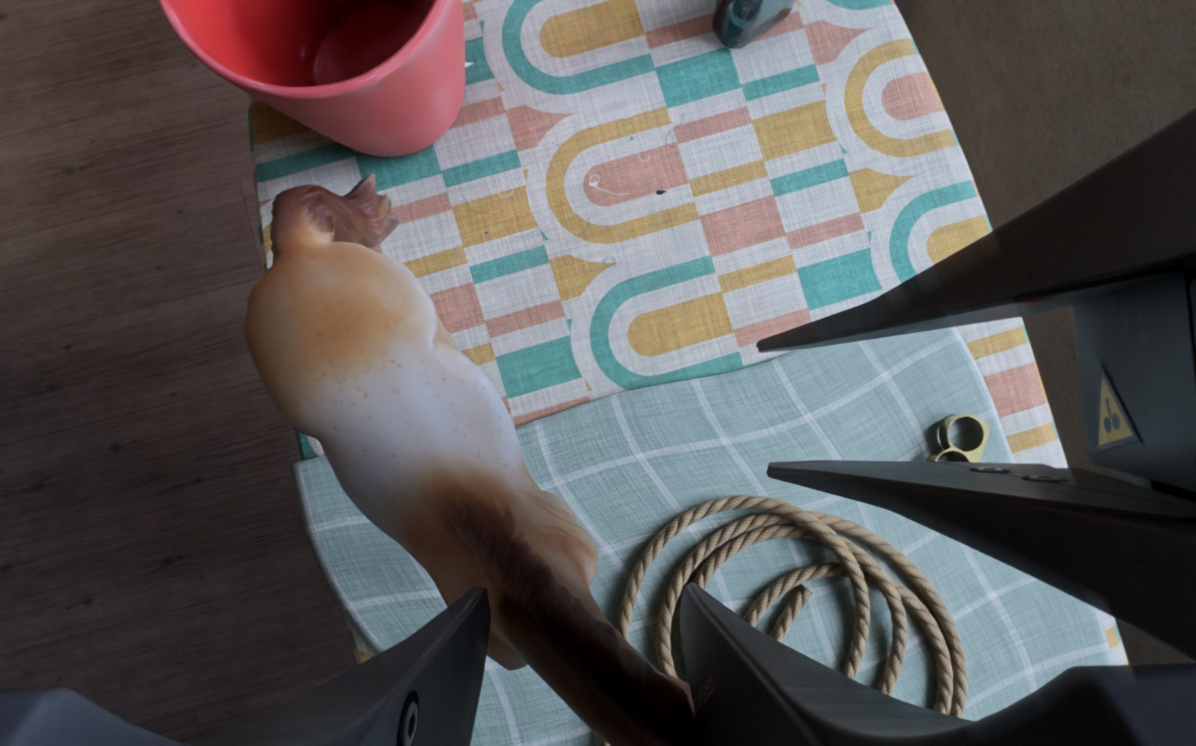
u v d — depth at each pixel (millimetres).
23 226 1215
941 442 318
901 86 326
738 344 322
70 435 1207
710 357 322
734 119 325
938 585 319
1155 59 612
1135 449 138
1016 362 324
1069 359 823
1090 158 713
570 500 318
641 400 318
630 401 318
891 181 325
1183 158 88
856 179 325
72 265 1214
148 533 1204
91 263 1215
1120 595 102
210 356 1213
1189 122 86
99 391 1209
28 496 1203
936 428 320
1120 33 640
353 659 1202
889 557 313
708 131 325
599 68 325
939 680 314
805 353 321
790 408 320
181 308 1214
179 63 1225
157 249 1217
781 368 320
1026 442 323
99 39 1225
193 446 1209
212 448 1209
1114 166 98
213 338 1214
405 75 234
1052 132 757
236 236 1219
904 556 314
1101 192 101
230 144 1223
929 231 325
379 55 313
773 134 325
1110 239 100
